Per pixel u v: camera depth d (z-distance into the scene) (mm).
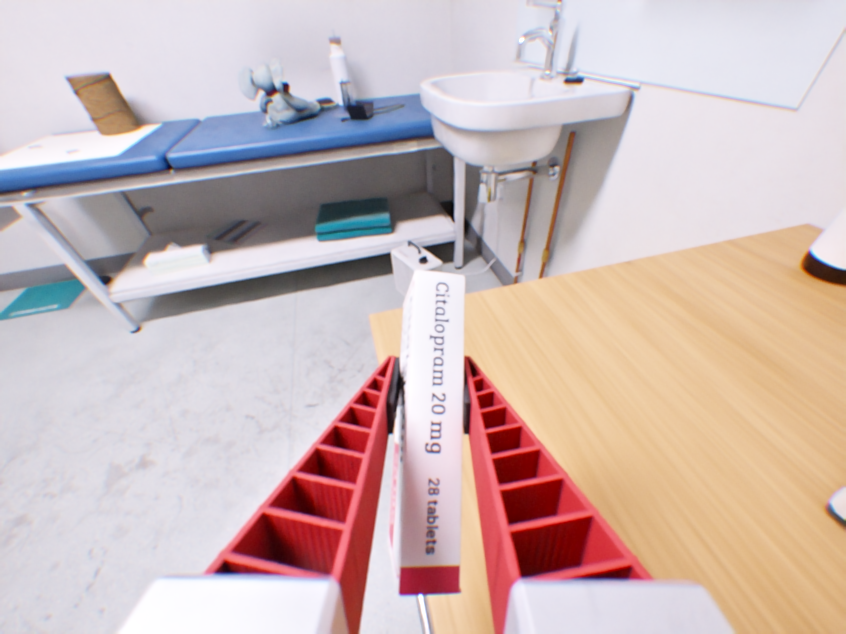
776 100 496
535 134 744
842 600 183
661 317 352
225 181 1766
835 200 462
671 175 683
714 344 321
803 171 487
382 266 1809
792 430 254
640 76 699
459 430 113
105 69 1391
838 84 436
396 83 1677
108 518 936
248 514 923
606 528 63
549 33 806
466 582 197
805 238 447
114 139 1295
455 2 1483
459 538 105
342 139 1203
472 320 365
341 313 1537
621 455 247
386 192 2020
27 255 1757
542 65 1001
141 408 1206
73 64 1359
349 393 1204
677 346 322
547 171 1032
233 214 1882
